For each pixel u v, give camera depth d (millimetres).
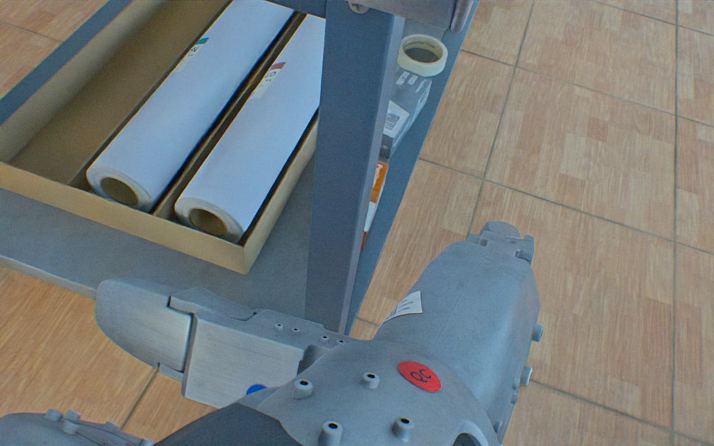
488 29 1600
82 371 931
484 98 1430
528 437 952
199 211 822
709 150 1415
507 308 175
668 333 1099
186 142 850
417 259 1131
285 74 922
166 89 874
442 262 196
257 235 800
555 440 955
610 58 1587
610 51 1606
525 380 200
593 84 1512
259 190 813
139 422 896
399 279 1100
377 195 868
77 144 910
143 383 931
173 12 1127
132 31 1067
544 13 1677
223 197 772
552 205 1252
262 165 825
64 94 945
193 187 781
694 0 1816
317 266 552
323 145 430
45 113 917
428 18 282
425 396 130
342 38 356
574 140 1380
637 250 1207
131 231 826
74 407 898
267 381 179
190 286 795
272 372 178
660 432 983
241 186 792
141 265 805
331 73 379
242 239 843
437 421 125
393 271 1108
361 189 453
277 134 859
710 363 1072
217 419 108
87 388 916
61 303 994
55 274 783
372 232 884
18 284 1005
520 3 1693
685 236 1245
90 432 243
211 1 1161
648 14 1738
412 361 141
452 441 126
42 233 817
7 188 848
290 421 111
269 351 177
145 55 1047
